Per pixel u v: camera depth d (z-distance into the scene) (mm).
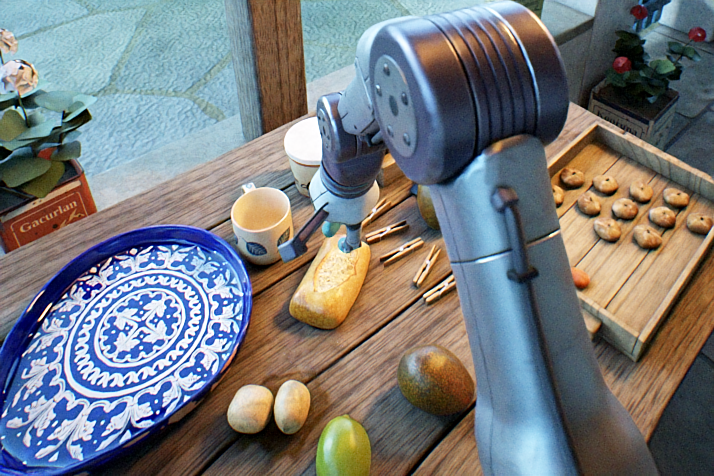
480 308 276
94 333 708
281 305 768
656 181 977
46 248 837
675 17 3055
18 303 759
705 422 1335
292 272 823
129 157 2127
